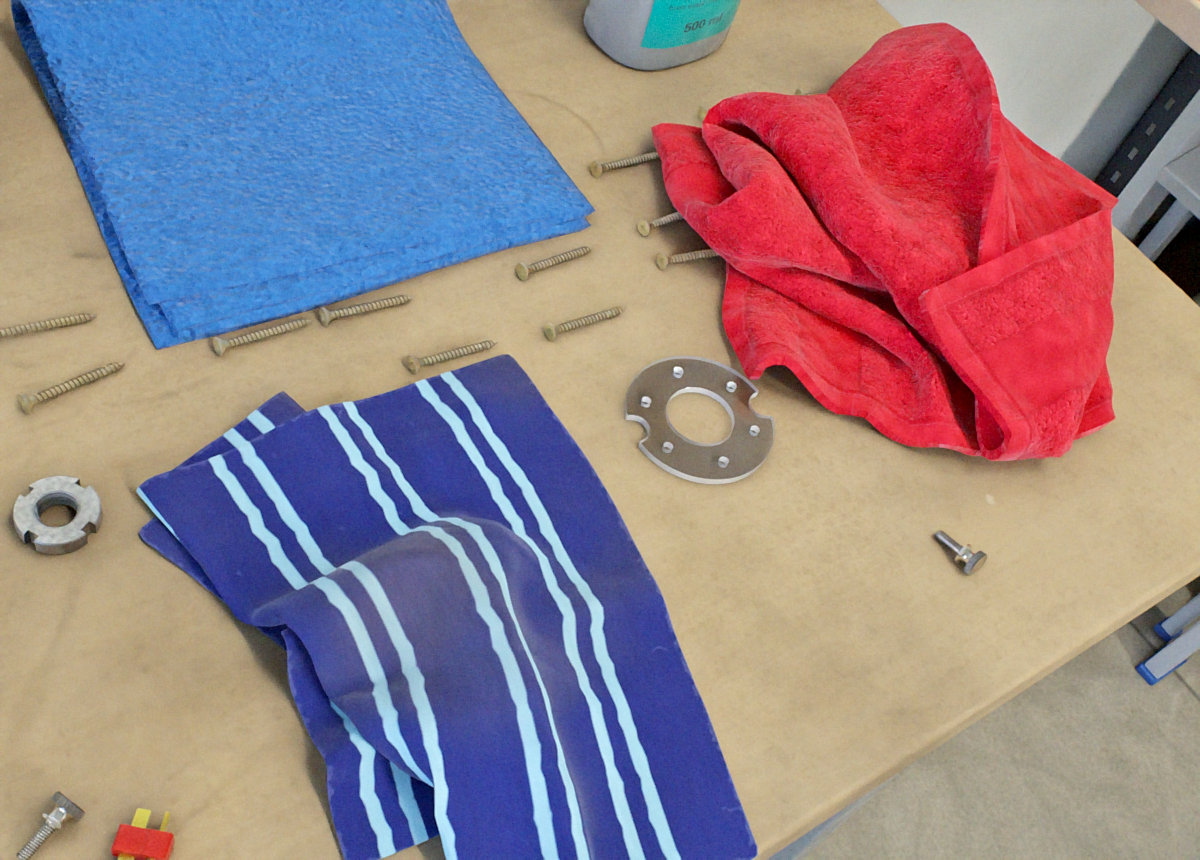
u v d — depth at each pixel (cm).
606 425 50.8
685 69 65.8
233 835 38.4
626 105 63.1
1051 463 54.8
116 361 47.7
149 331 48.5
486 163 56.6
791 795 43.1
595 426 50.7
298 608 40.2
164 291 48.6
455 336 51.9
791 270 56.3
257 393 48.2
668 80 65.0
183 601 42.6
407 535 43.7
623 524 47.9
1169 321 62.1
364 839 39.0
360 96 57.7
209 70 56.2
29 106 54.4
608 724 42.8
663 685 44.3
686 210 56.3
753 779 43.1
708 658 45.5
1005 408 51.7
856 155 57.4
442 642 41.3
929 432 52.7
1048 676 158.3
